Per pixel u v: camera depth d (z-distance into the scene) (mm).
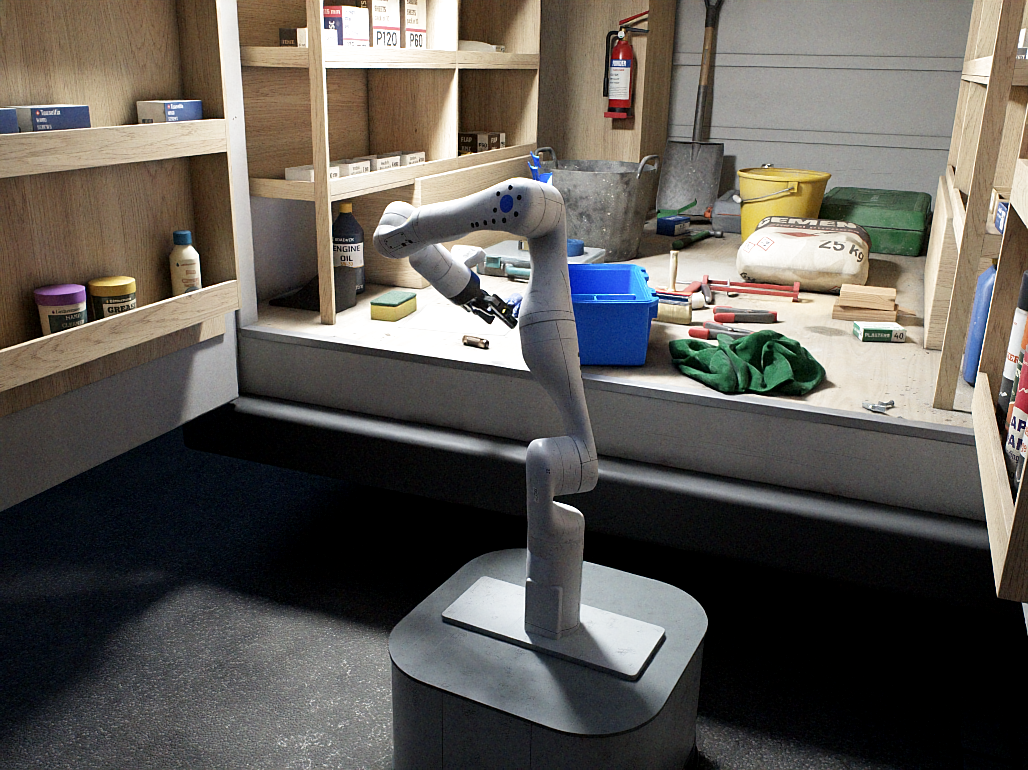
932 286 2187
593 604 1661
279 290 2525
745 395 1816
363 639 2063
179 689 1890
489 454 1945
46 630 2070
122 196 1755
